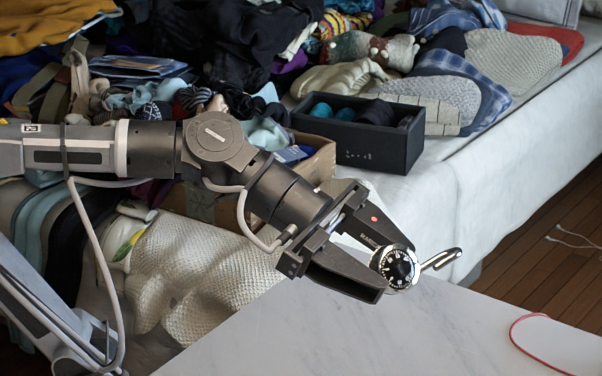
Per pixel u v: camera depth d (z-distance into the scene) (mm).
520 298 3065
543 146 2849
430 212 2387
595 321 2961
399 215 2279
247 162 1047
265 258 2033
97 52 3097
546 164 2909
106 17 3070
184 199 2197
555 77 2914
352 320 1501
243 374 1394
